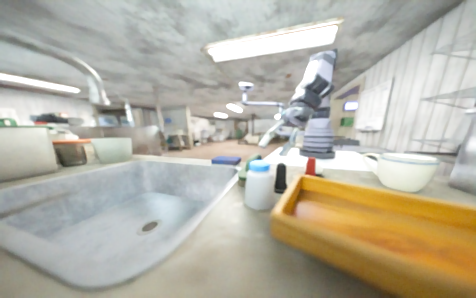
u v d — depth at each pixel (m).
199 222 0.190
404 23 1.030
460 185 0.292
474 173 0.272
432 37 1.023
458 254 0.132
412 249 0.138
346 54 1.454
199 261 0.136
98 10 0.915
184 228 0.178
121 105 4.153
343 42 1.254
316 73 0.250
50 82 2.251
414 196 0.182
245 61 1.601
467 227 0.161
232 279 0.119
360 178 0.365
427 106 1.032
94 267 0.128
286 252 0.145
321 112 0.681
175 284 0.115
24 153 0.363
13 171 0.351
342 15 0.957
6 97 2.425
